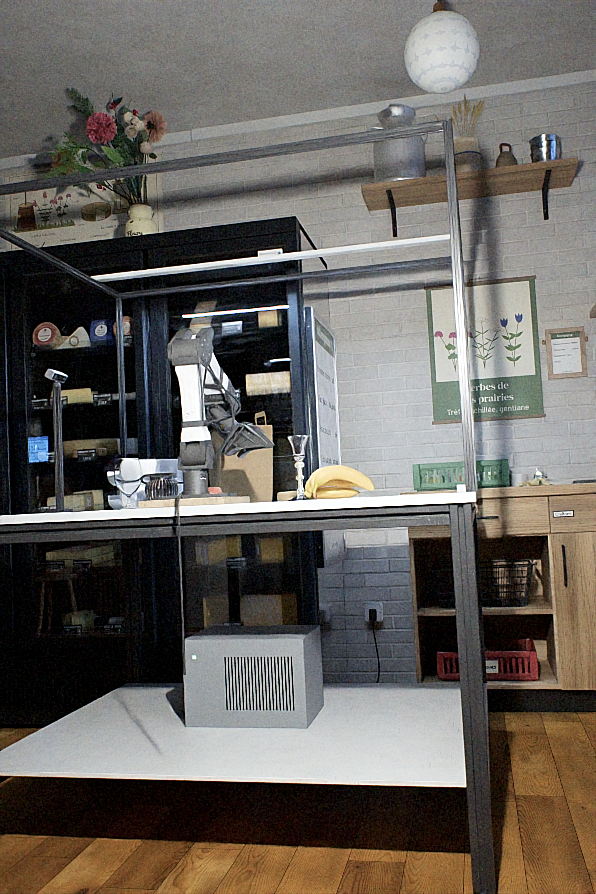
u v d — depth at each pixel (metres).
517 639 3.541
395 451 3.840
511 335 3.750
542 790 2.383
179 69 3.551
